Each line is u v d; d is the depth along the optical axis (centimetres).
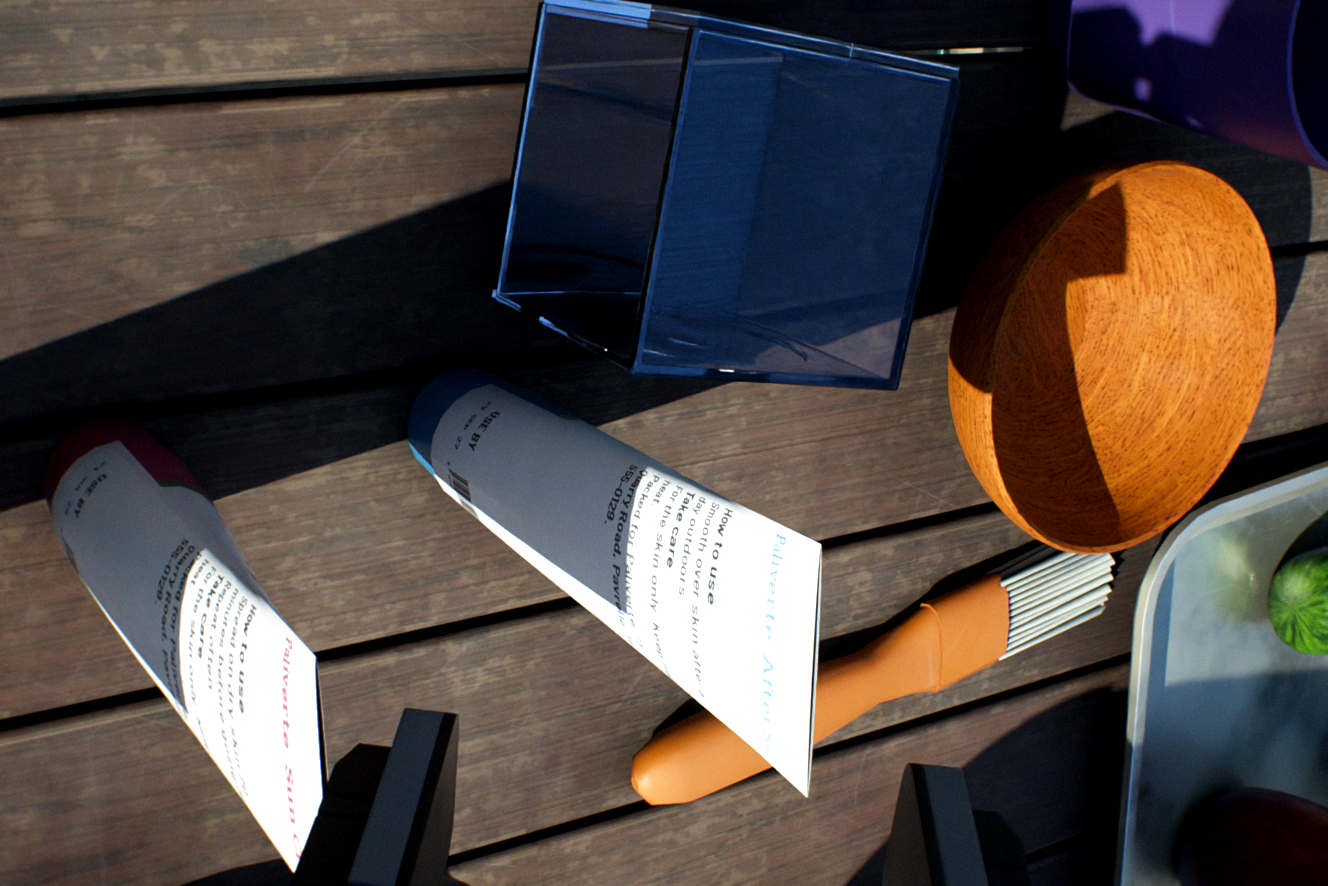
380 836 17.6
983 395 44.6
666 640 32.5
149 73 35.9
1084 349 52.3
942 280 49.5
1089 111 50.6
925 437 51.0
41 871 40.1
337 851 17.9
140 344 37.7
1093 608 56.3
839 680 49.9
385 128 39.2
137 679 40.0
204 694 28.0
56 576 38.2
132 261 37.0
